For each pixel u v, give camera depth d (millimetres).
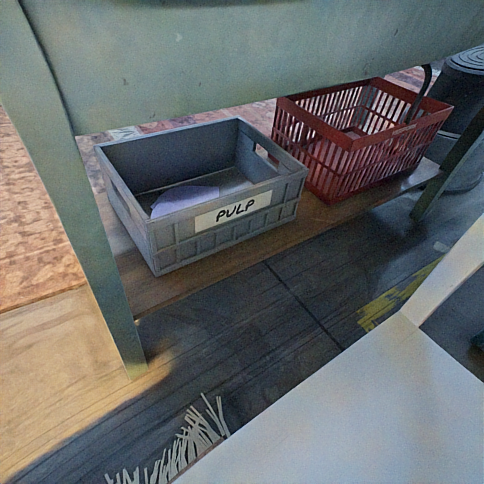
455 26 607
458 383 579
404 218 1268
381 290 1007
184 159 876
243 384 771
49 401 716
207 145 890
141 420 702
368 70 545
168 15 326
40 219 1086
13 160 1294
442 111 926
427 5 532
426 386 568
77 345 804
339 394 544
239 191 656
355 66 521
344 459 481
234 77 409
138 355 699
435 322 943
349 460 481
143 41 327
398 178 1057
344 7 440
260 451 477
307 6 406
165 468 649
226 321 883
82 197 382
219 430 701
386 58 552
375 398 545
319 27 435
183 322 870
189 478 450
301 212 894
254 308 919
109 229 783
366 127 1300
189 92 388
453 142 1254
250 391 762
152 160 822
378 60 544
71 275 942
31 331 820
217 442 681
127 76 339
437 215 1299
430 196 1178
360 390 551
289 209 817
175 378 768
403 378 573
